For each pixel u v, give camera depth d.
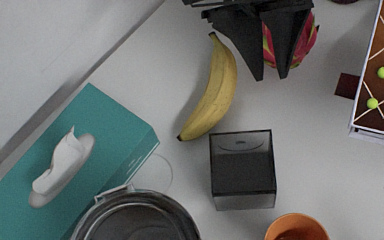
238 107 0.694
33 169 0.628
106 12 0.716
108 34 0.752
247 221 0.632
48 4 0.615
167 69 0.730
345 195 0.630
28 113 0.717
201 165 0.667
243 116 0.688
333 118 0.672
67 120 0.649
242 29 0.576
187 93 0.712
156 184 0.664
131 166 0.647
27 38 0.623
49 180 0.600
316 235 0.562
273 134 0.673
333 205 0.627
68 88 0.757
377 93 0.477
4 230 0.601
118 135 0.632
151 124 0.699
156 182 0.665
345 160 0.648
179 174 0.666
